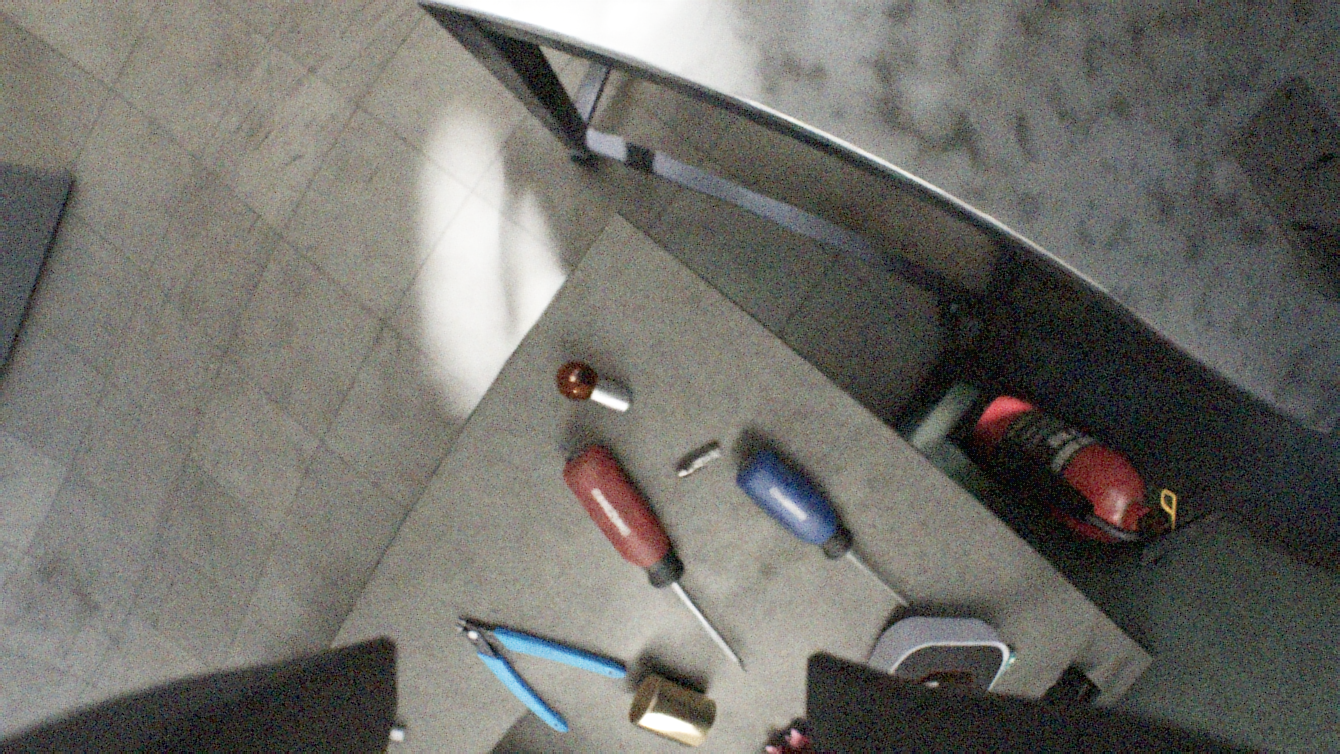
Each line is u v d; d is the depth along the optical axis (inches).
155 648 52.09
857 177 46.54
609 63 13.99
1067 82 12.98
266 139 43.13
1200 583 17.97
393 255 45.84
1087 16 12.62
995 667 15.04
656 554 14.12
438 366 47.70
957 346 49.56
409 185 44.88
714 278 47.51
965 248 48.01
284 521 49.64
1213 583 17.54
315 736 2.04
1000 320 38.50
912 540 15.62
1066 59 12.86
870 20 12.58
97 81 40.70
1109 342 26.96
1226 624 16.41
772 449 14.88
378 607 15.27
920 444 44.76
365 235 45.39
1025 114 13.13
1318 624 14.67
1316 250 13.86
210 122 42.29
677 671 16.03
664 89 44.60
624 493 13.85
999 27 12.67
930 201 15.06
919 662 14.73
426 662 15.68
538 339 14.10
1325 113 13.03
